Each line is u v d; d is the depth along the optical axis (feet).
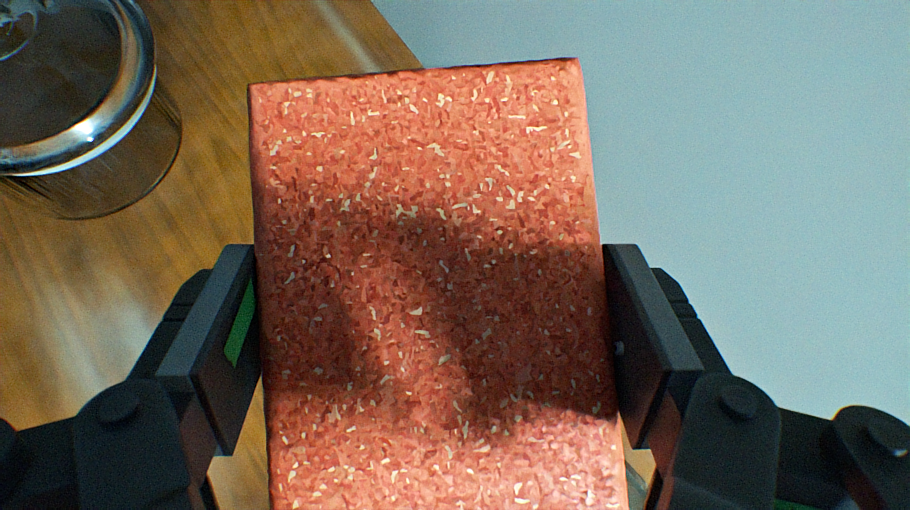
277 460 0.317
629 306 0.311
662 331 0.286
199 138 1.555
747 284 1.089
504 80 0.336
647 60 0.975
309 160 0.331
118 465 0.212
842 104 0.718
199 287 0.328
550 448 0.318
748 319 1.150
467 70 0.338
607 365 0.324
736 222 1.016
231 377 0.297
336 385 0.320
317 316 0.323
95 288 1.396
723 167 0.965
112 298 1.392
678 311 0.319
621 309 0.325
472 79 0.336
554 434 0.318
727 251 1.084
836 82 0.708
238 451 1.299
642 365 0.292
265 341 0.324
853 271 0.853
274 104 0.334
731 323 1.210
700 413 0.239
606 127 1.193
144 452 0.217
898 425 0.235
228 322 0.293
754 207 0.956
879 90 0.668
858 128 0.718
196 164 1.528
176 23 1.674
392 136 0.333
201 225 1.472
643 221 1.279
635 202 1.263
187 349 0.269
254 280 0.336
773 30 0.742
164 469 0.211
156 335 0.294
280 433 0.317
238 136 1.566
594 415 0.319
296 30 1.699
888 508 0.204
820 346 1.011
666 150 1.069
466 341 0.322
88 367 1.333
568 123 0.334
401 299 0.324
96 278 1.405
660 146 1.077
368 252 0.326
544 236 0.328
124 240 1.443
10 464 0.217
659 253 1.298
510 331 0.323
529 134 0.333
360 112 0.334
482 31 1.412
